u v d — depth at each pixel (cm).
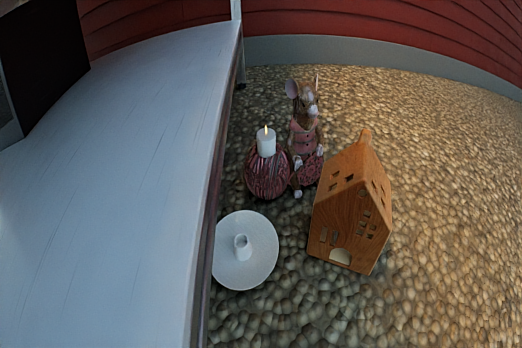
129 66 45.4
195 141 20.8
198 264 13.8
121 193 16.3
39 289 9.1
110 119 26.3
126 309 10.0
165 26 90.4
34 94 31.5
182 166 18.3
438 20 88.5
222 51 42.1
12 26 18.7
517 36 76.3
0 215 13.1
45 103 36.4
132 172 18.1
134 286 11.0
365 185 25.4
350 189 26.7
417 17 89.6
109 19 82.4
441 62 101.6
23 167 20.6
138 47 61.5
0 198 15.4
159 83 33.1
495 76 100.4
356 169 27.5
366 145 29.6
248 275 34.7
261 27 95.7
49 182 17.6
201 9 88.8
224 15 92.0
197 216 14.8
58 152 22.0
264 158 41.8
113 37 88.2
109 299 10.2
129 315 9.7
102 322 9.1
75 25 45.3
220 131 25.4
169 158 19.2
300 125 42.7
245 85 86.3
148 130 22.9
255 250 38.3
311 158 43.1
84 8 75.1
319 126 45.3
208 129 22.1
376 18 93.0
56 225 13.5
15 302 7.3
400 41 97.9
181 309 10.4
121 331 9.0
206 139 20.9
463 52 96.3
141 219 14.5
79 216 14.4
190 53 43.9
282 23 95.2
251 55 102.4
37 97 32.9
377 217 26.8
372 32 96.6
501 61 92.7
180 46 50.4
